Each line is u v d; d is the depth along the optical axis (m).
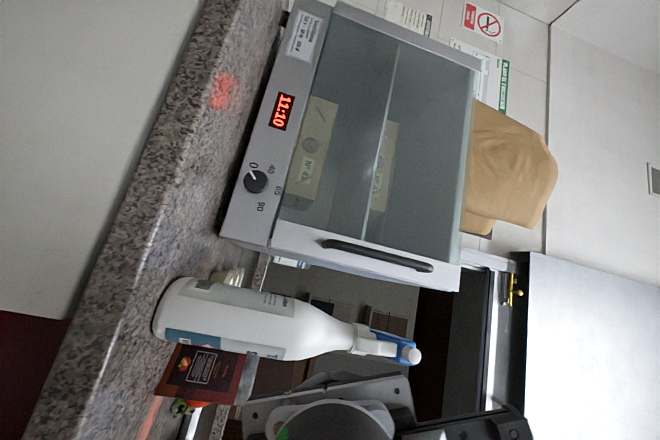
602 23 1.132
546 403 0.761
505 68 1.079
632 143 1.153
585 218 1.013
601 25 1.141
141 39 0.203
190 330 0.214
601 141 1.112
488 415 0.117
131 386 0.208
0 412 0.260
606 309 0.871
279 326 0.229
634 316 0.891
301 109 0.373
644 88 1.244
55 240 0.167
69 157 0.177
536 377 0.769
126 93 0.193
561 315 0.828
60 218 0.170
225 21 0.219
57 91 0.183
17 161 0.170
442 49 0.433
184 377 0.285
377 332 0.302
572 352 0.812
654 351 0.882
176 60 0.210
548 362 0.787
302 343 0.233
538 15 1.167
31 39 0.186
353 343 0.283
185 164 0.198
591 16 1.117
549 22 1.184
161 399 0.304
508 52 1.104
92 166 0.179
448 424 0.114
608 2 1.057
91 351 0.159
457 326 0.952
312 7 0.410
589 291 0.869
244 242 0.325
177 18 0.212
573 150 1.066
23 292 0.159
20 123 0.175
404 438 0.110
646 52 1.204
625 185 1.094
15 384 0.268
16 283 0.159
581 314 0.845
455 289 0.358
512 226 0.944
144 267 0.177
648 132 1.190
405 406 0.124
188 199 0.223
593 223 1.017
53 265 0.164
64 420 0.151
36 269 0.162
